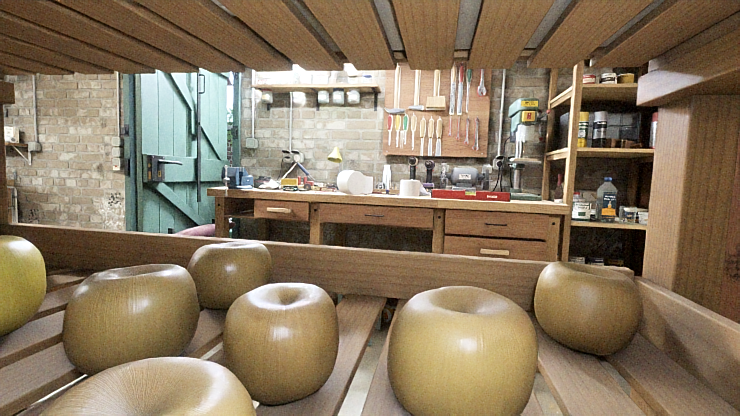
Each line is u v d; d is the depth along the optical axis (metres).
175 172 2.131
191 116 2.265
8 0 0.232
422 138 2.495
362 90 2.542
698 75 0.247
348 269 0.365
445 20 0.237
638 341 0.280
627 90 1.937
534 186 2.453
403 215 1.970
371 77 2.511
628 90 1.936
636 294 0.240
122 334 0.188
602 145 1.959
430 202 1.929
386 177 2.349
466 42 0.295
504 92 2.443
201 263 0.290
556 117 2.397
